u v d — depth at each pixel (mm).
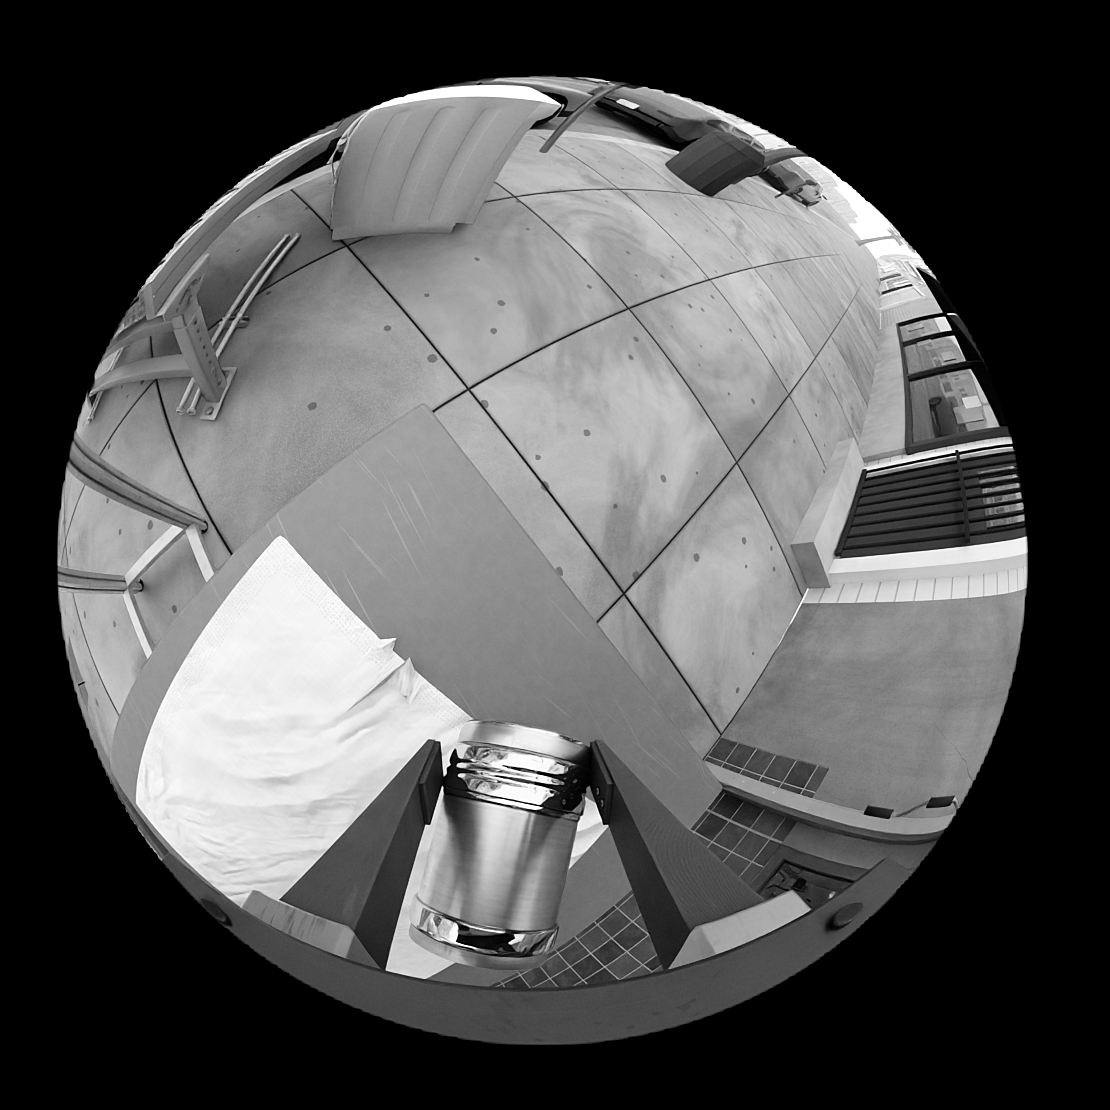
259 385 974
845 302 3467
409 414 218
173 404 820
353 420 1108
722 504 1696
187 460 864
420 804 105
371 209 954
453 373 1246
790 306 2377
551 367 1394
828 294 3088
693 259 1870
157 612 795
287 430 1020
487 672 227
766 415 1930
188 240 214
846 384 2667
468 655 223
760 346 2016
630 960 821
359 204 894
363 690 198
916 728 831
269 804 164
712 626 1624
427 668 214
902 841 474
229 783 154
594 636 256
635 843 82
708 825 1251
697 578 1600
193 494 877
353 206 891
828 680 1406
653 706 272
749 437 1833
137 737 121
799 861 825
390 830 77
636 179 1823
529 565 241
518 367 1341
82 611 550
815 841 843
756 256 2306
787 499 1938
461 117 532
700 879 58
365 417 1124
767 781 1240
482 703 224
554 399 1388
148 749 125
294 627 185
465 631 224
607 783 109
